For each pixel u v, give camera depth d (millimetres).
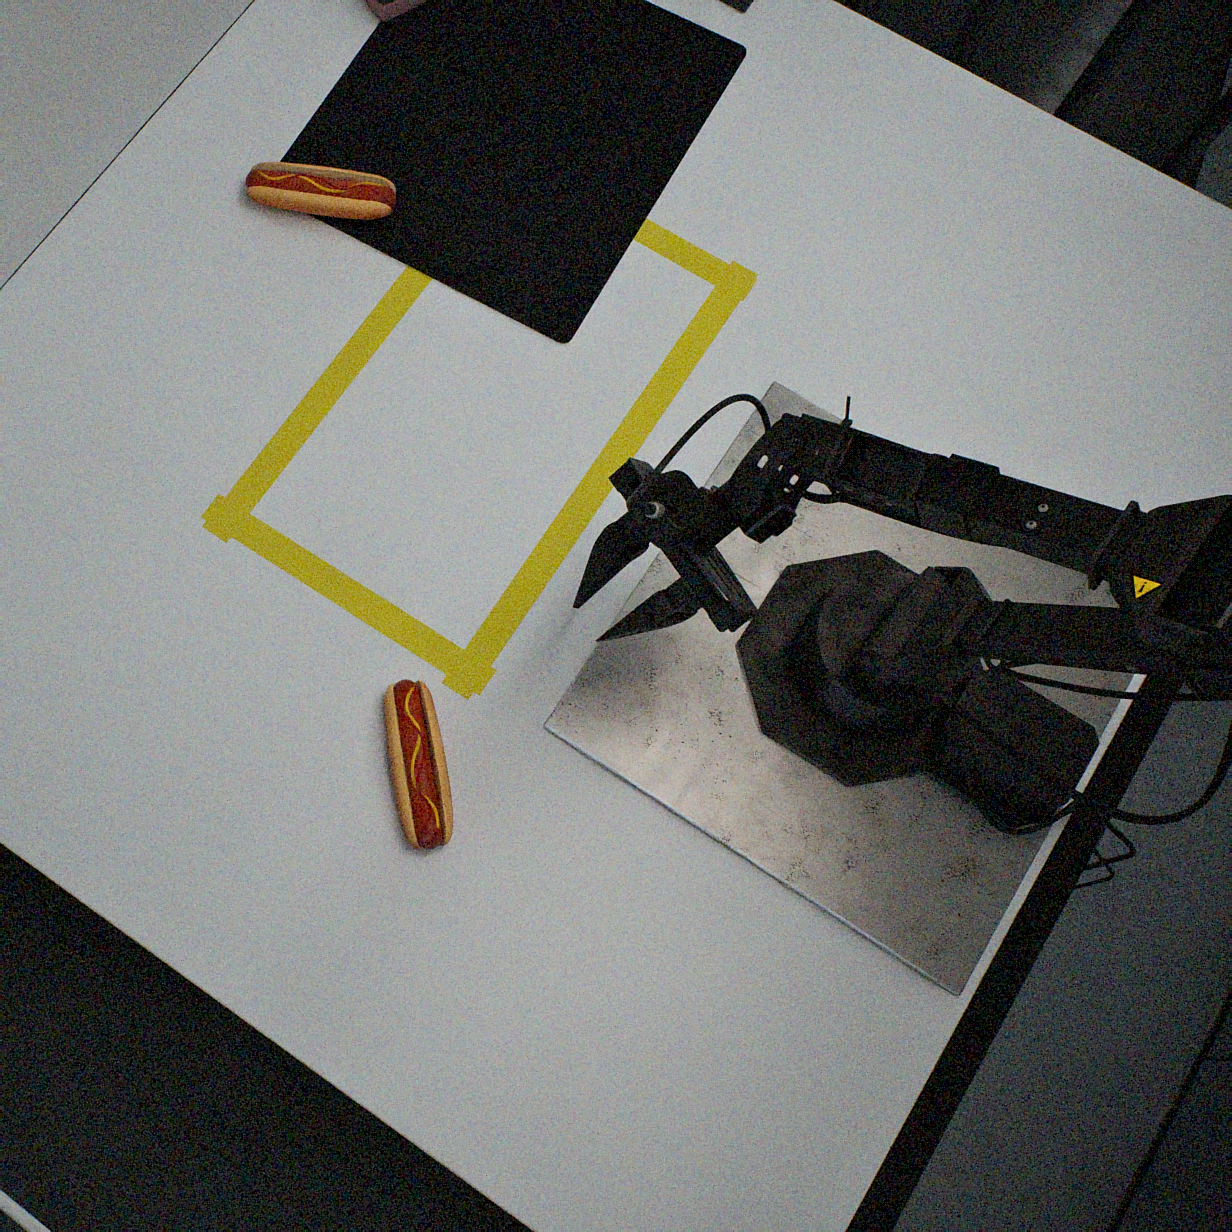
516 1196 1108
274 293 1356
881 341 1340
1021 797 1157
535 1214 1104
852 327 1345
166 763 1215
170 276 1362
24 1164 1954
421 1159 1956
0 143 1228
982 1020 1152
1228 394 1323
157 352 1337
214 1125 1970
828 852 1181
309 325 1346
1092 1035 2006
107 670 1240
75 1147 1961
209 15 1405
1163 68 2167
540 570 1269
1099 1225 1929
